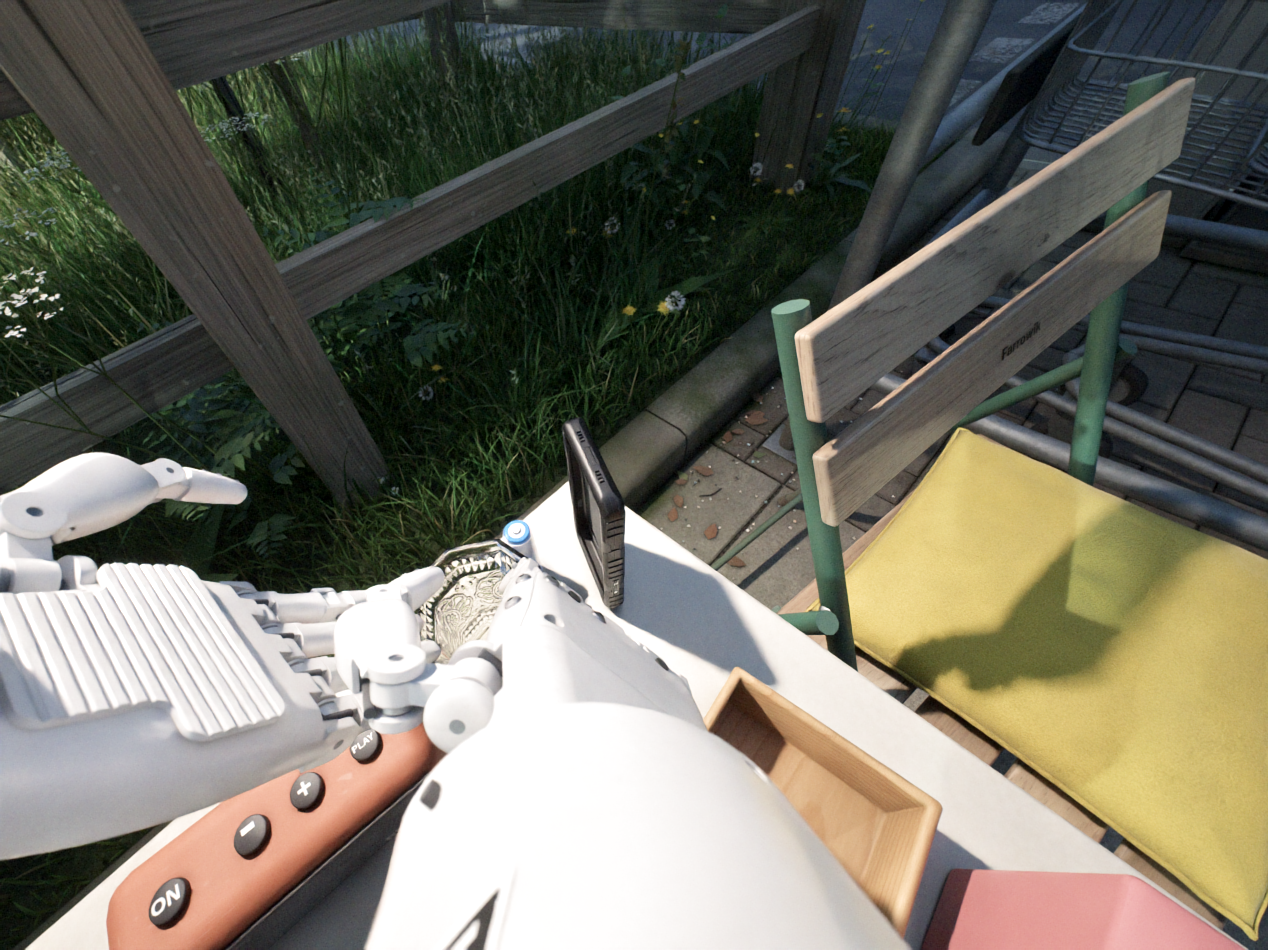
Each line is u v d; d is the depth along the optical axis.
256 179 1.862
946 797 0.303
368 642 0.143
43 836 0.108
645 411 1.197
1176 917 0.178
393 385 1.296
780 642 0.366
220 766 0.132
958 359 0.361
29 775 0.104
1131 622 0.440
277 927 0.273
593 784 0.070
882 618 0.472
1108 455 1.013
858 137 1.959
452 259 1.607
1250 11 1.218
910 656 0.454
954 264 0.327
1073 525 0.498
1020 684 0.424
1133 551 0.477
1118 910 0.182
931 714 0.466
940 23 0.615
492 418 1.172
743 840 0.059
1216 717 0.398
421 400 1.227
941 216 1.754
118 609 0.144
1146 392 1.199
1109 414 0.968
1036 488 0.530
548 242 1.417
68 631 0.129
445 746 0.122
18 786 0.103
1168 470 1.071
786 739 0.322
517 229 1.515
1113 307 0.502
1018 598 0.458
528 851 0.062
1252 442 1.090
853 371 0.306
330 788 0.277
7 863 0.773
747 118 1.956
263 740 0.143
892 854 0.265
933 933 0.262
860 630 0.478
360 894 0.303
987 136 0.839
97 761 0.113
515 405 1.113
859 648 0.508
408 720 0.131
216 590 0.183
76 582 0.150
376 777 0.279
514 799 0.074
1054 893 0.210
